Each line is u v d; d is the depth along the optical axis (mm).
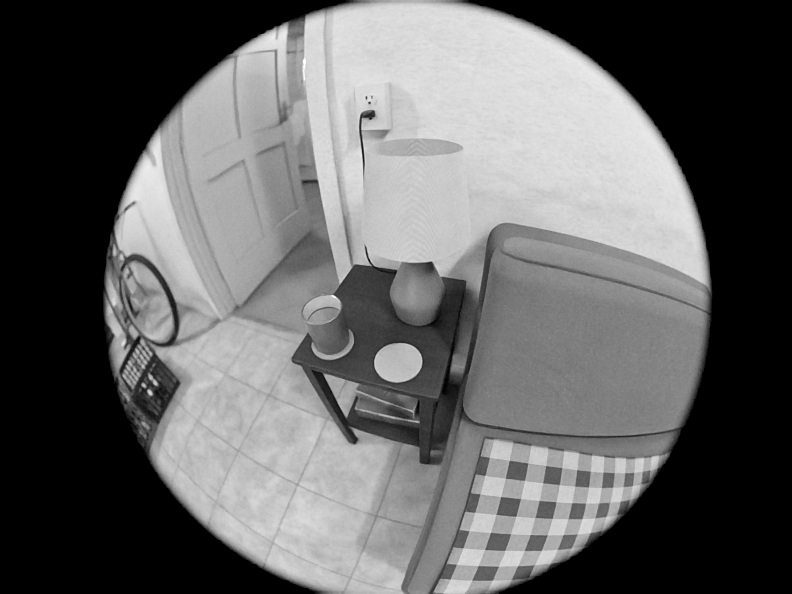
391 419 808
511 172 535
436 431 964
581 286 340
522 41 306
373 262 819
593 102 347
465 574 294
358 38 383
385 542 646
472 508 414
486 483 451
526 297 371
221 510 630
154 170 774
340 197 691
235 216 1329
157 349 1230
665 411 351
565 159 470
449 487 463
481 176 564
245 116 1110
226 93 883
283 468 838
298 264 1785
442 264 756
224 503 663
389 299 682
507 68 373
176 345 1265
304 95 2842
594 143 415
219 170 1093
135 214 1080
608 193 475
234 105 995
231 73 814
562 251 372
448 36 350
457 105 468
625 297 320
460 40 351
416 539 654
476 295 792
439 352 562
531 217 590
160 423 862
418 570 322
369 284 727
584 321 353
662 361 318
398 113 512
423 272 541
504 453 495
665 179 364
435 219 404
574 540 290
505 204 590
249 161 1291
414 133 537
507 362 424
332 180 655
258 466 829
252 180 1368
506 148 502
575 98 362
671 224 426
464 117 482
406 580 307
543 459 466
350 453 904
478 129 492
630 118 319
